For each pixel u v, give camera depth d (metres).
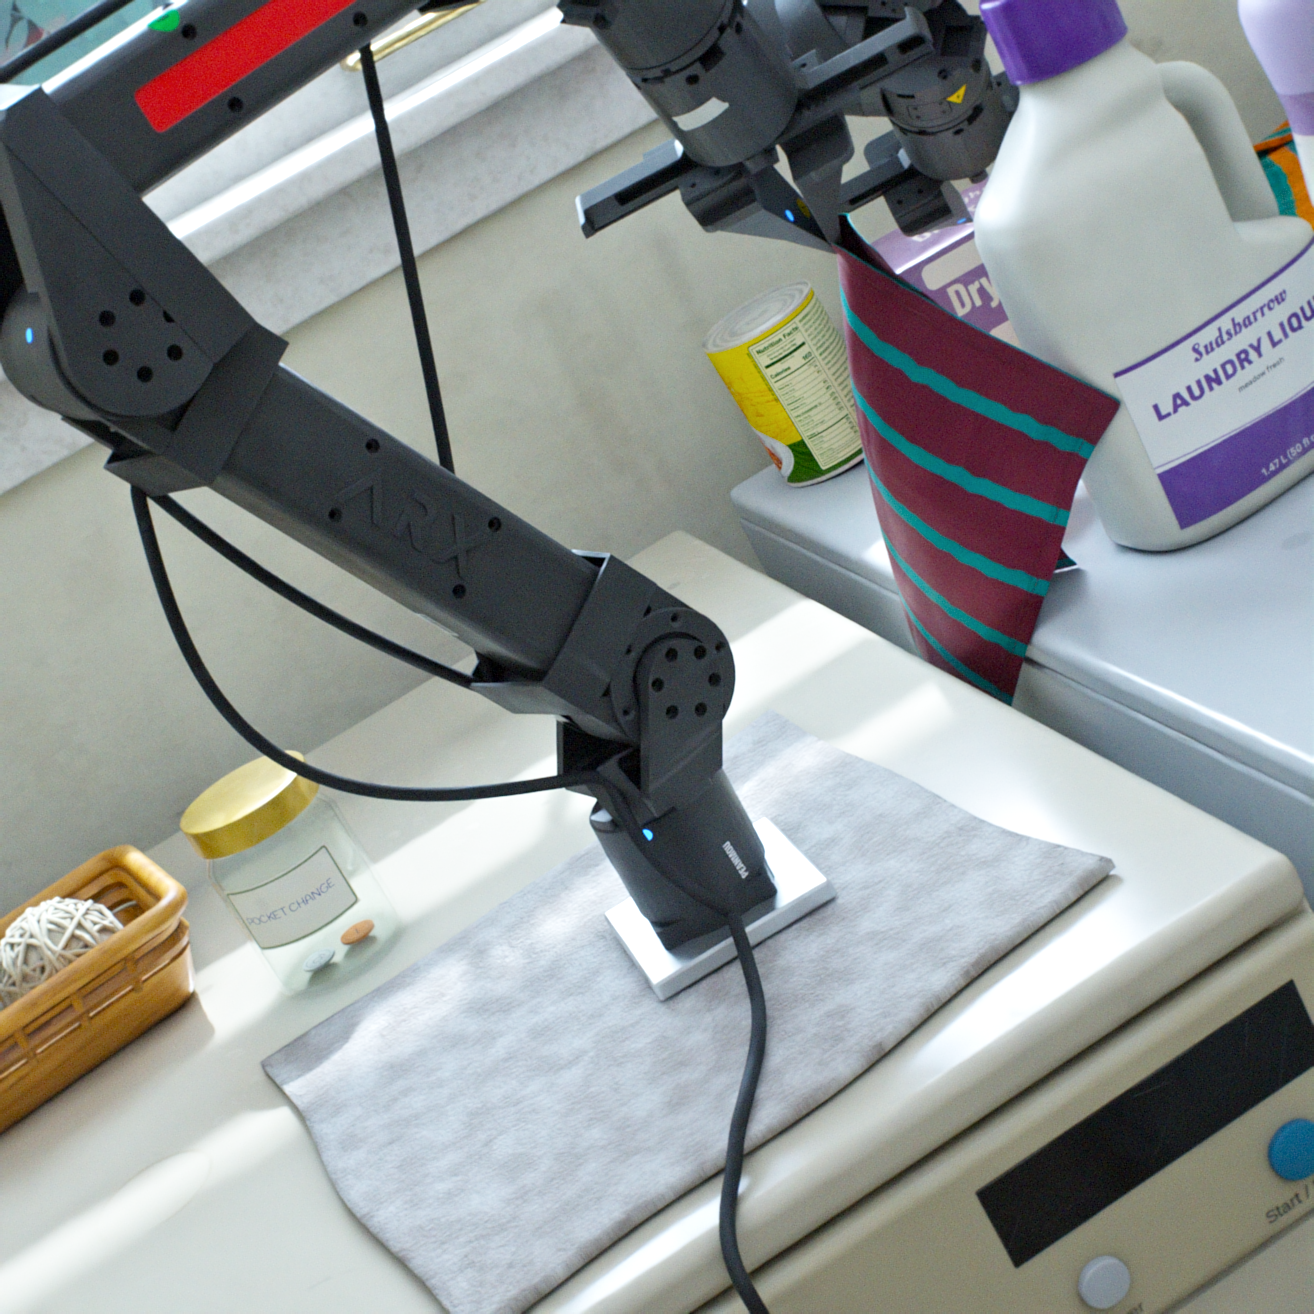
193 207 1.534
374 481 0.928
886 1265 0.880
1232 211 1.171
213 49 0.883
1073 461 1.148
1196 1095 0.905
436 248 1.536
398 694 1.594
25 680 1.516
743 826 1.028
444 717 1.446
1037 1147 0.889
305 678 1.572
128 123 0.868
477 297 1.551
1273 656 1.028
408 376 1.549
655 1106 0.946
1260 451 1.147
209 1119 1.127
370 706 1.590
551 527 1.601
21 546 1.497
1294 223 1.154
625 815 0.993
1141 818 0.972
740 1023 0.971
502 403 1.572
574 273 1.567
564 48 1.488
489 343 1.560
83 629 1.520
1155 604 1.123
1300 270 1.145
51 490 1.495
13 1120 1.218
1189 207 1.110
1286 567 1.094
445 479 0.944
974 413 1.137
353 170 1.464
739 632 1.345
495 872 1.218
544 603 0.970
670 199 1.576
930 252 1.412
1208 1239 0.922
